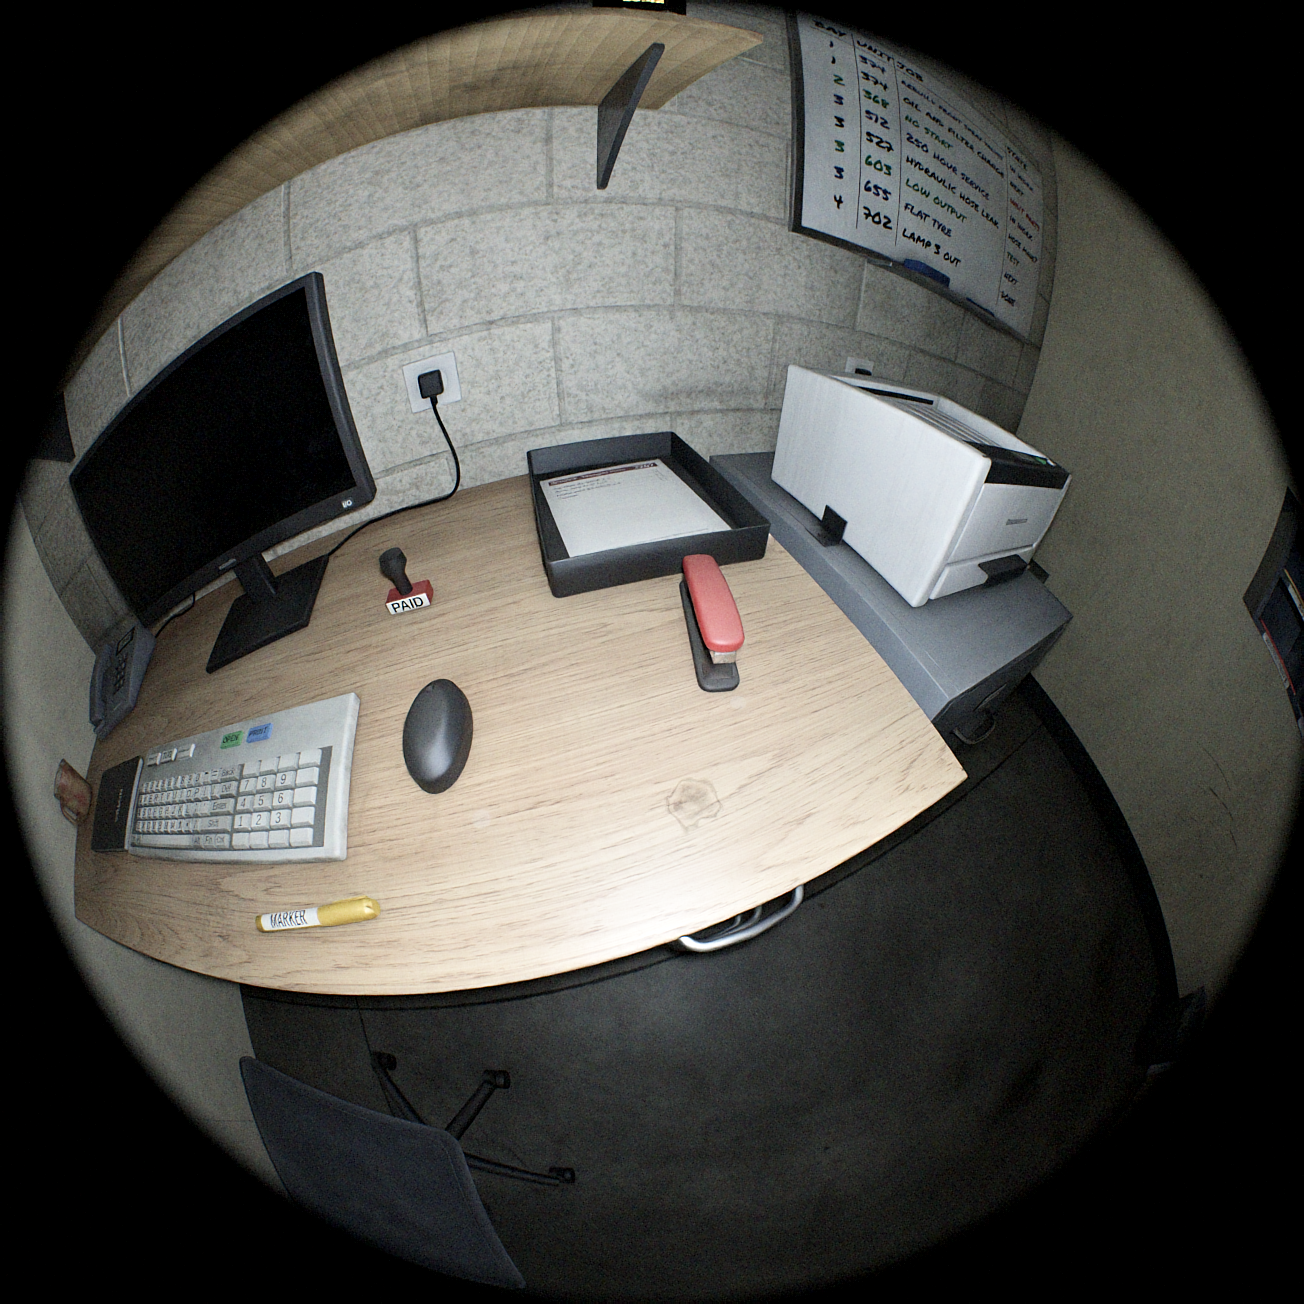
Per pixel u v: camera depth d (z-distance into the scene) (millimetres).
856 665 371
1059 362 624
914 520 404
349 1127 149
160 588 264
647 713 336
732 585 445
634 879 248
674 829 272
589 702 342
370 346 382
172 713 293
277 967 156
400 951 197
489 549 492
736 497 501
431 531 531
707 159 291
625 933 223
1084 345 491
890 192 321
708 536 426
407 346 413
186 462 210
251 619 396
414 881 233
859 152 249
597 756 310
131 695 279
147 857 152
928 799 278
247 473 280
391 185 190
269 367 218
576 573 409
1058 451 799
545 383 545
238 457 260
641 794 290
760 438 753
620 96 134
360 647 380
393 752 302
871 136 207
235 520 303
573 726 327
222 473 256
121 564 191
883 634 449
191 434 195
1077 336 496
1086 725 922
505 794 285
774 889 242
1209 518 287
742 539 444
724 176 321
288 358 226
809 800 285
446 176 218
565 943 217
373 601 431
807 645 388
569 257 396
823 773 299
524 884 242
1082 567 853
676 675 362
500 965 202
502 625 402
